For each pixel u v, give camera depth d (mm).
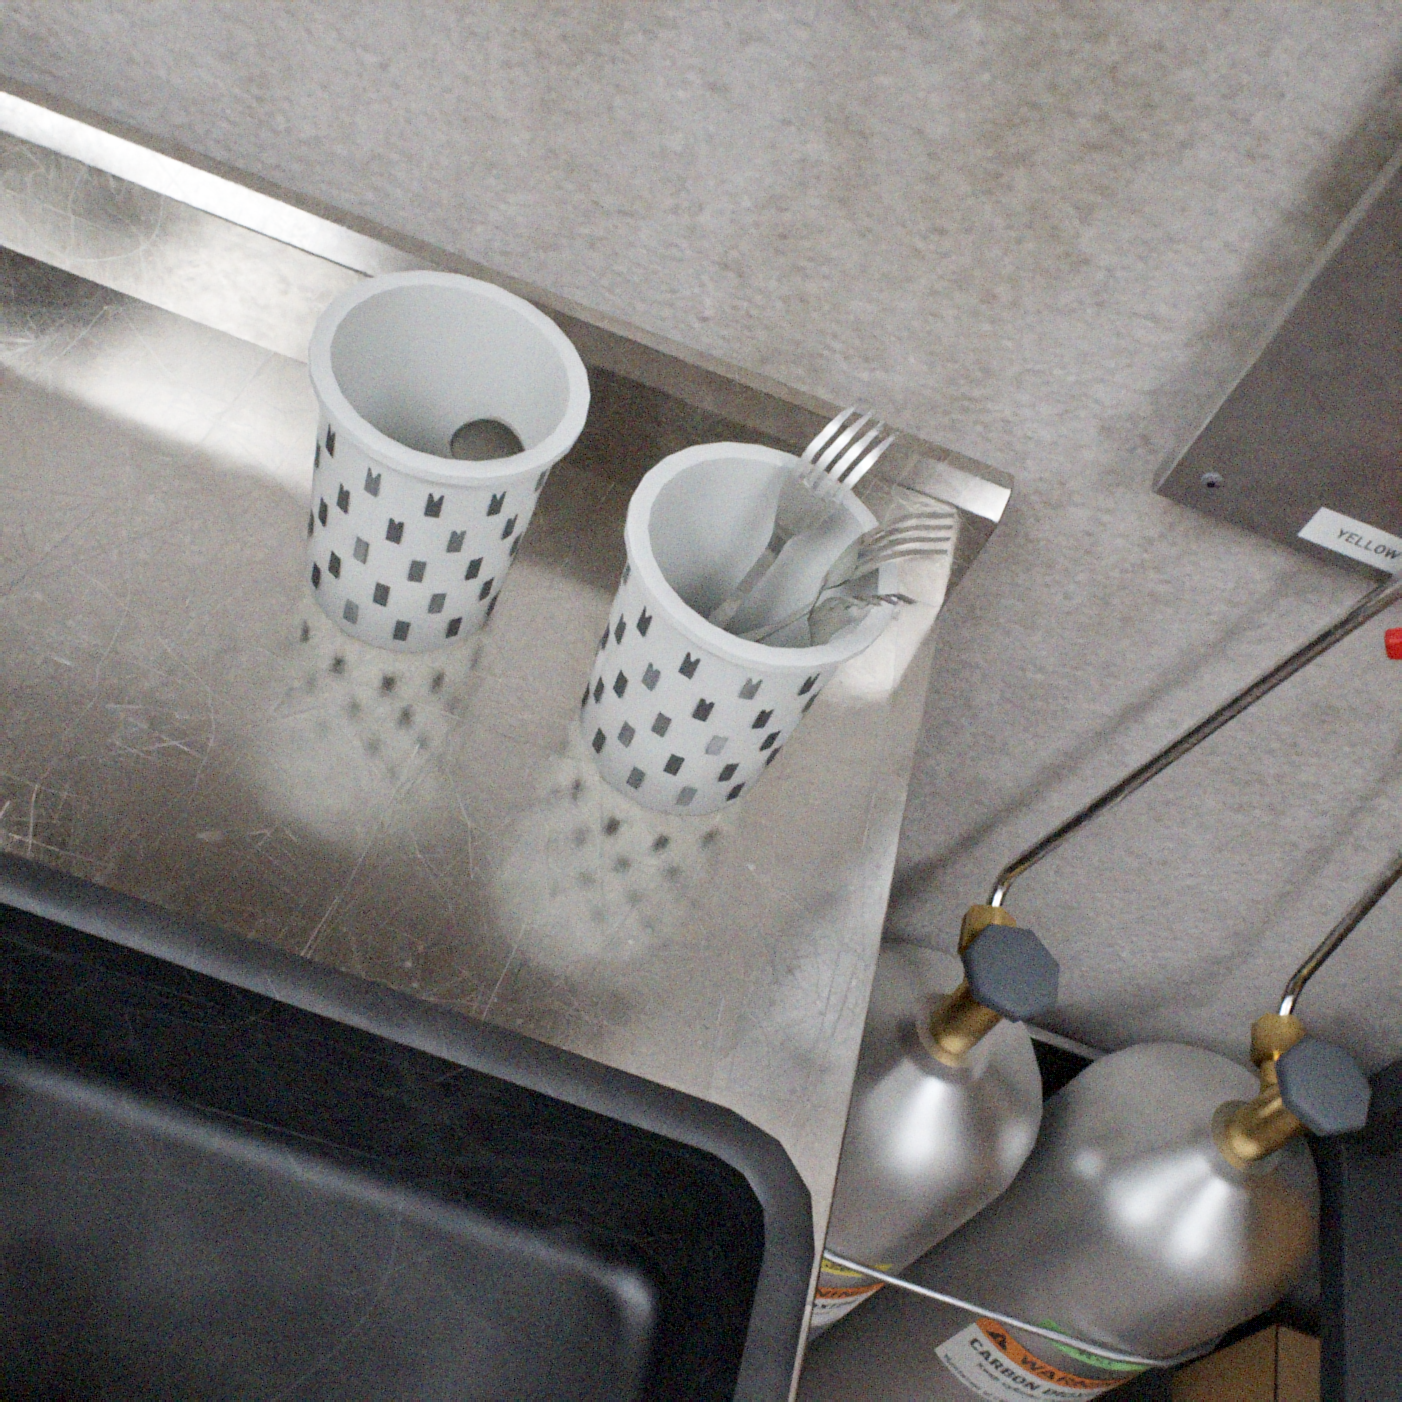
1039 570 883
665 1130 551
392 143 772
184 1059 581
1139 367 772
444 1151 590
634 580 658
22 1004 577
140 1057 587
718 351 821
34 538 728
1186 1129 1040
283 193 775
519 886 700
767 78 704
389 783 710
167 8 745
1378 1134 1130
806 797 767
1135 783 926
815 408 796
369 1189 608
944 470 801
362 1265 594
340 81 753
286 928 660
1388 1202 1132
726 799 738
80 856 652
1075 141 694
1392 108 653
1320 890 1034
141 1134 598
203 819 676
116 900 540
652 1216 593
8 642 696
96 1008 568
